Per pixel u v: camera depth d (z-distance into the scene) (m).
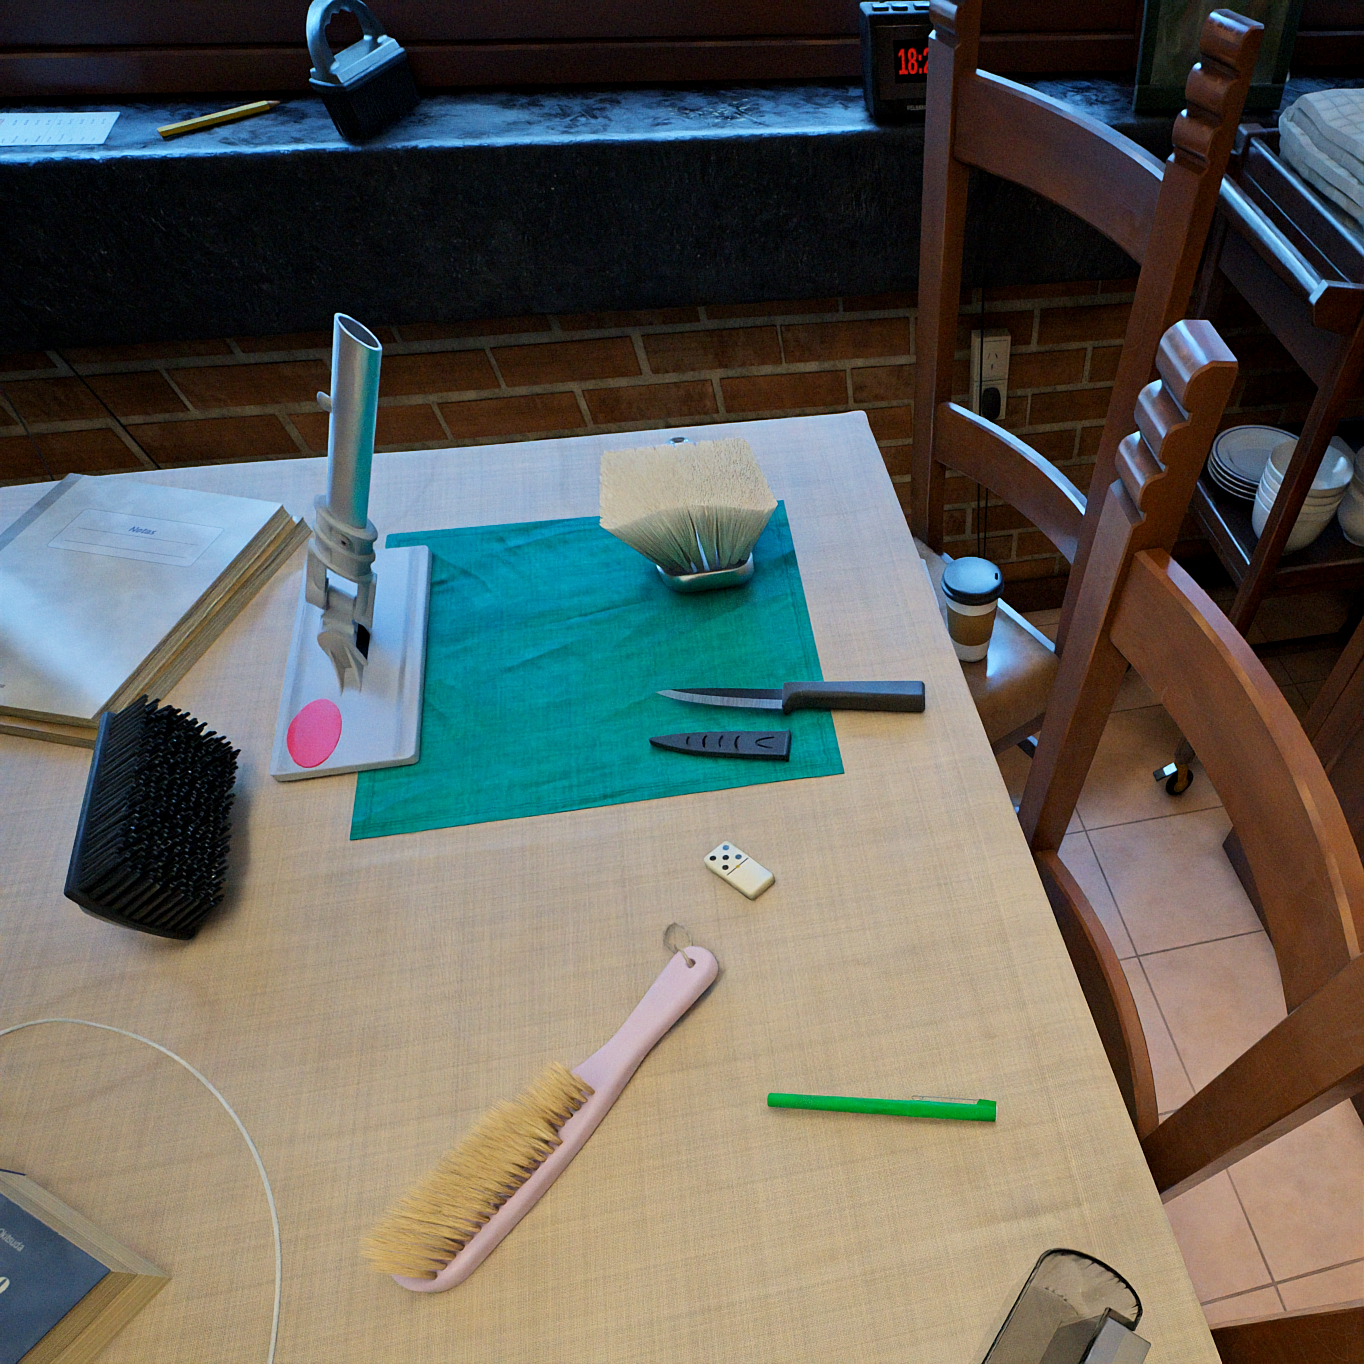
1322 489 1.024
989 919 0.437
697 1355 0.335
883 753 0.488
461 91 0.924
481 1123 0.340
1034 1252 0.360
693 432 0.620
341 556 0.436
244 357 1.047
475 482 0.585
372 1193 0.358
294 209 0.873
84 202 0.832
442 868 0.436
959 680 0.517
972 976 0.421
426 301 0.967
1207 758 0.418
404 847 0.441
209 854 0.410
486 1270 0.346
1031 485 0.918
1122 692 1.625
